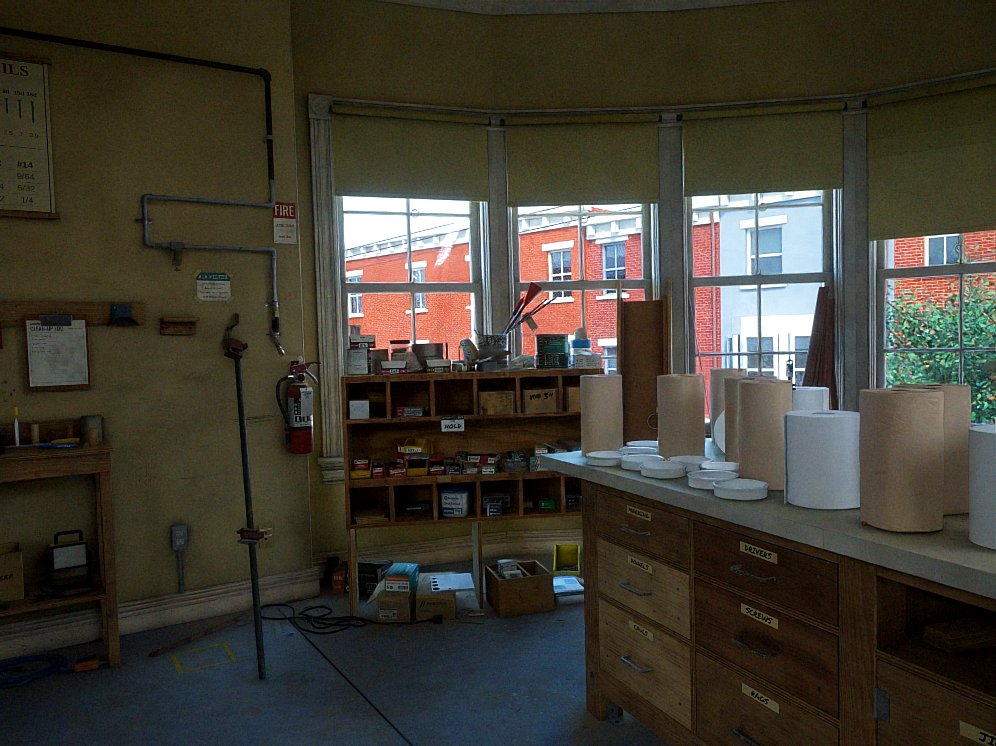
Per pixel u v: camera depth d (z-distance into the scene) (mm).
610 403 2459
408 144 4143
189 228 3473
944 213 3977
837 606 1579
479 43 4299
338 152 4020
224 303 3563
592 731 2409
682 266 4373
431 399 3471
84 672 2963
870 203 4166
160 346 3421
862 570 1517
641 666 2240
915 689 1422
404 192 4145
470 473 3522
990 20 3856
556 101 4344
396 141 4121
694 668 2015
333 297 4055
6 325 3095
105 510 2975
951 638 1466
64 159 3205
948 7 3952
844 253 4247
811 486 1661
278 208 3681
